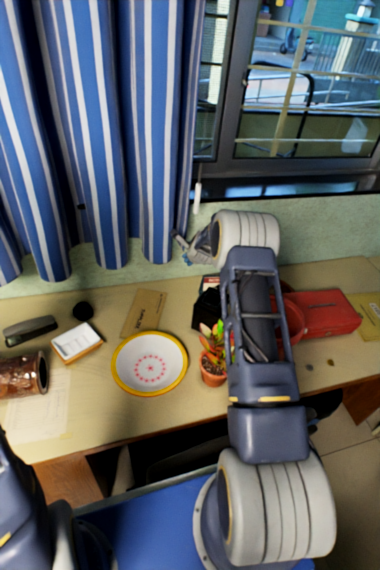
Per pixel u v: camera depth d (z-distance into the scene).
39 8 0.625
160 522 0.476
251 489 0.340
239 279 0.471
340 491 1.473
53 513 0.316
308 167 1.270
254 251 0.476
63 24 0.557
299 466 0.365
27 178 0.678
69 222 0.932
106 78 0.615
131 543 0.455
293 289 1.278
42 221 0.749
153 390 0.876
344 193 1.190
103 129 0.671
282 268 1.388
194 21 0.692
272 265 0.472
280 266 1.396
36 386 0.804
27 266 1.035
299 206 1.199
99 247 0.890
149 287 1.210
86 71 0.596
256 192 1.100
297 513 0.334
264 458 0.361
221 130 1.039
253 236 0.481
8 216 0.840
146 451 1.072
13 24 0.516
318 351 1.089
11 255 0.829
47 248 0.800
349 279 1.389
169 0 0.559
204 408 0.898
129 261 1.144
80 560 0.307
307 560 0.465
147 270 1.199
